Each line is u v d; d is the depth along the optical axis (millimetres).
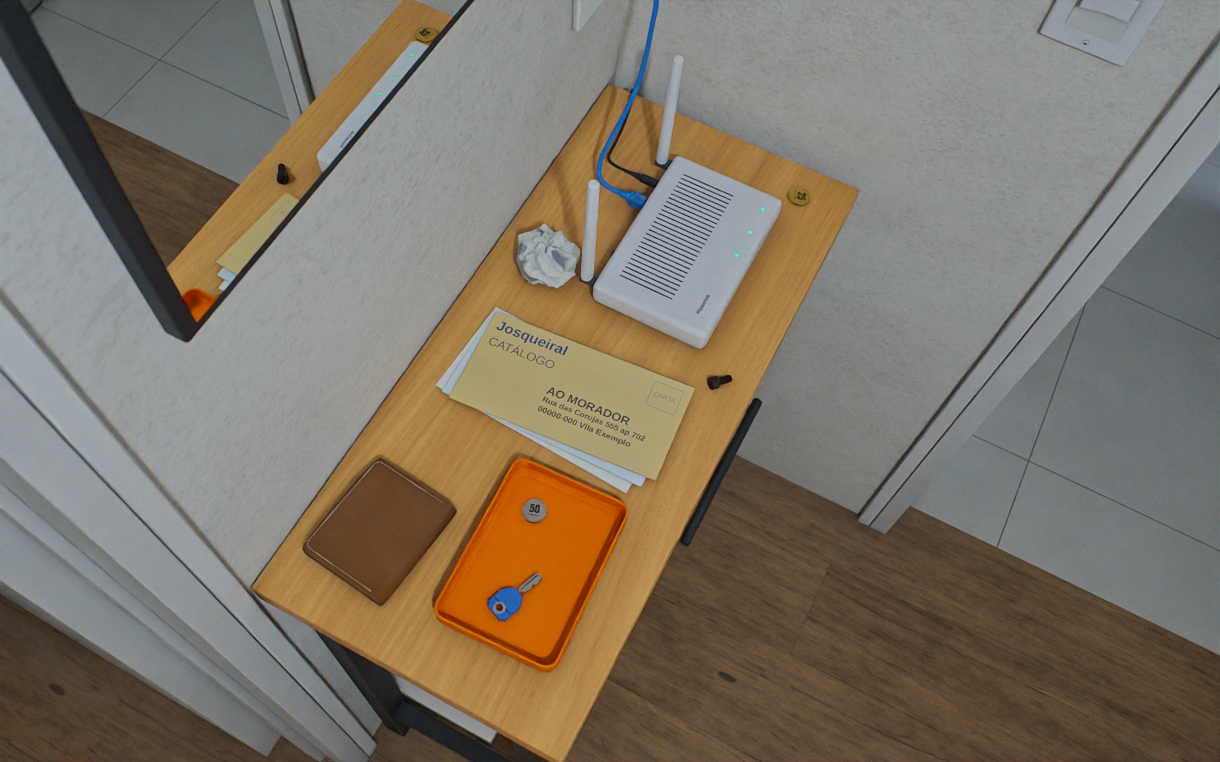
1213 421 1976
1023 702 1721
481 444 1016
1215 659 1765
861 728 1692
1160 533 1867
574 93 1146
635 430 1022
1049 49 951
